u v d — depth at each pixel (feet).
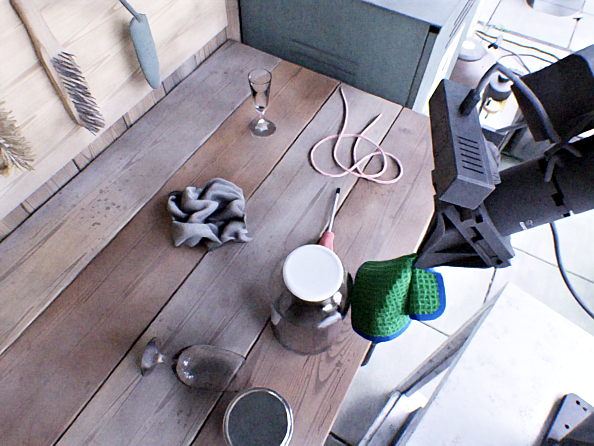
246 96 3.043
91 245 2.341
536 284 5.380
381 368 4.750
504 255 1.244
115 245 2.345
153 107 2.949
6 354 2.010
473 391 1.969
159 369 1.993
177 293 2.203
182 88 3.064
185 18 2.782
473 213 1.136
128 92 2.619
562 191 1.089
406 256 1.516
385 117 2.968
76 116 2.276
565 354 2.079
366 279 1.842
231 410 1.649
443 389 1.970
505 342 2.101
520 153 6.111
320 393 1.958
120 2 2.228
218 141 2.794
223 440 1.840
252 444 1.589
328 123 2.918
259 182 2.619
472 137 1.043
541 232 5.812
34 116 2.126
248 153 2.745
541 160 1.148
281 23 3.247
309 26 3.139
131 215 2.456
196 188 2.577
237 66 3.219
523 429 1.889
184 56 2.938
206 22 2.988
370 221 2.487
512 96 6.348
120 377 1.969
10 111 1.858
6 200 2.195
